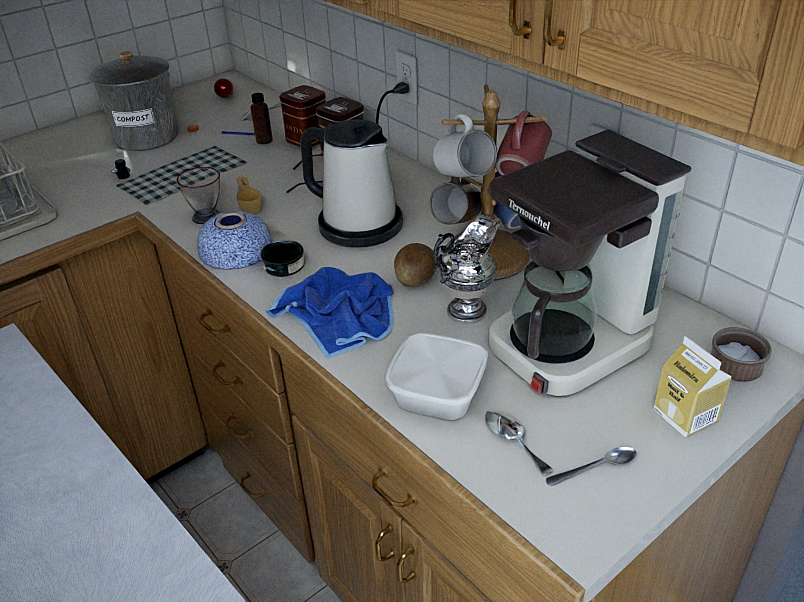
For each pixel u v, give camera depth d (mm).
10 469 1305
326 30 1971
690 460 1132
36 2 1998
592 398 1240
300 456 1627
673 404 1165
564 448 1159
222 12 2342
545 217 1084
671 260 1432
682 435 1171
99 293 1828
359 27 1861
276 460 1769
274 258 1539
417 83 1782
